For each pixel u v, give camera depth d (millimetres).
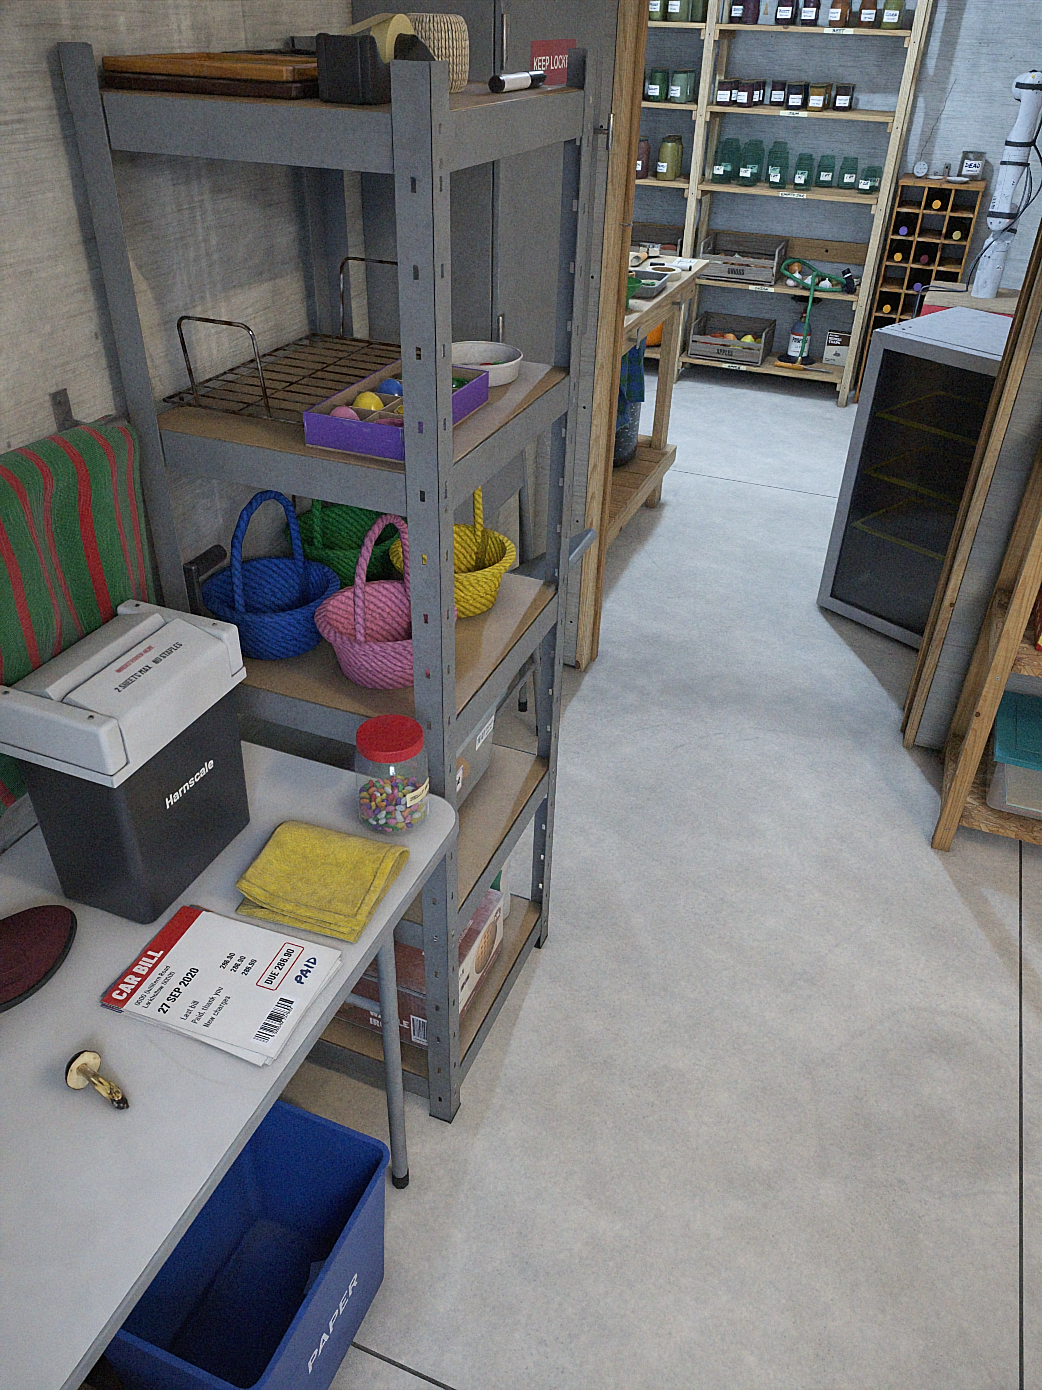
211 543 1457
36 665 1049
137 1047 973
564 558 1601
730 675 2930
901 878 2261
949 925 2148
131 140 1034
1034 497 2200
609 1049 1871
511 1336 1464
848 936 2115
